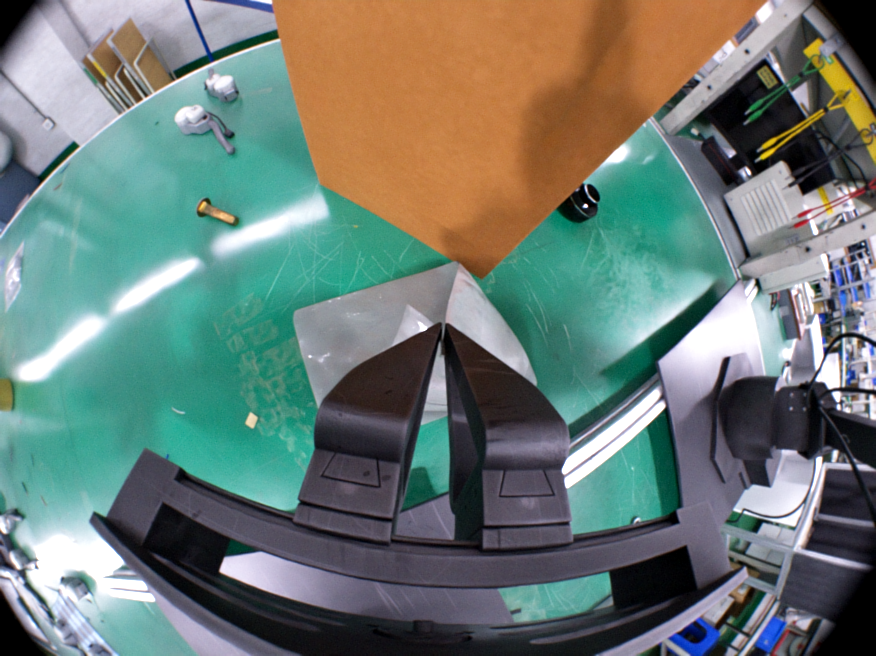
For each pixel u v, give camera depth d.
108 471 0.163
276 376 0.224
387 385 0.066
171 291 0.218
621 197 0.329
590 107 0.076
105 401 0.180
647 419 0.238
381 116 0.137
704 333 0.269
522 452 0.052
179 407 0.201
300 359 0.230
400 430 0.053
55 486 0.125
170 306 0.215
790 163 0.296
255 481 0.202
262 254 0.241
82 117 0.624
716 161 0.437
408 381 0.069
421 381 0.070
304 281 0.242
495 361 0.086
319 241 0.251
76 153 0.208
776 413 0.180
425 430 0.235
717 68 0.219
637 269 0.307
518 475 0.052
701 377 0.256
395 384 0.067
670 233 0.339
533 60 0.071
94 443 0.165
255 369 0.222
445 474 0.230
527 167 0.122
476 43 0.075
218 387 0.212
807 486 0.485
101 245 0.205
